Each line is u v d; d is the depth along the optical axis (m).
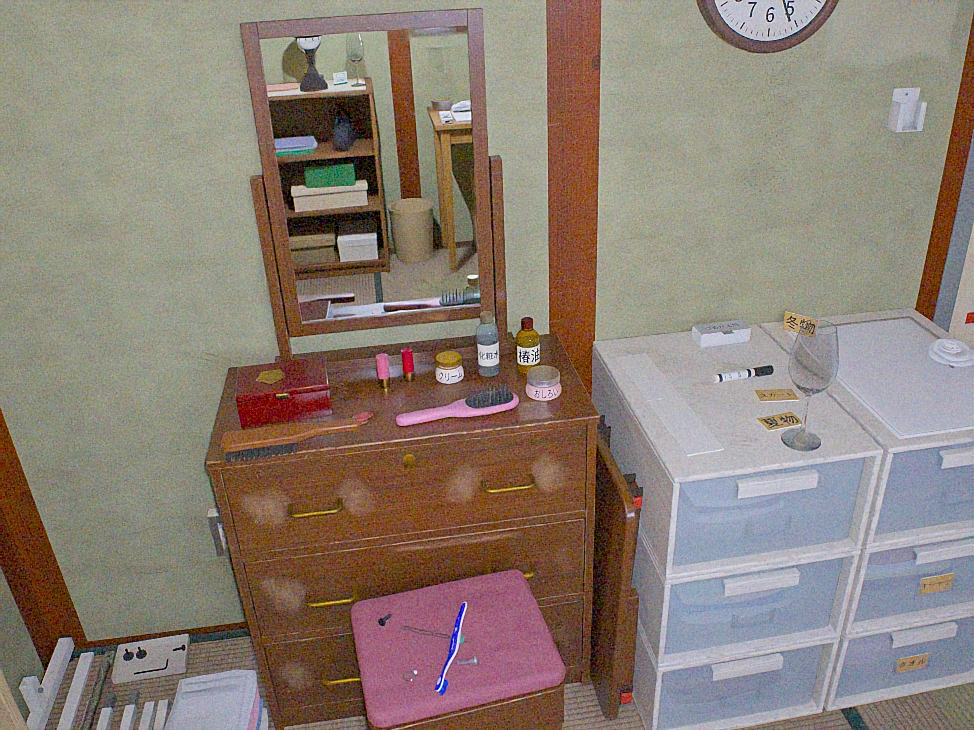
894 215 1.855
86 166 1.532
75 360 1.702
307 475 1.504
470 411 1.539
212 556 1.983
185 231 1.618
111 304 1.661
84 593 1.974
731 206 1.781
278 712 1.767
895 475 1.664
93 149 1.520
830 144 1.752
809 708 1.783
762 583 1.565
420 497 1.566
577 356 1.888
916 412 1.562
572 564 1.705
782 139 1.730
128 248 1.615
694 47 1.613
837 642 1.683
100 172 1.541
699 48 1.615
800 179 1.778
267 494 1.509
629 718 1.798
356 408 1.594
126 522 1.901
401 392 1.641
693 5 1.575
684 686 1.778
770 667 1.684
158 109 1.507
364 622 1.512
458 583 1.594
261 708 1.778
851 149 1.765
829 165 1.774
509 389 1.637
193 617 2.059
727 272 1.854
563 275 1.791
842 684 1.835
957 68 1.717
